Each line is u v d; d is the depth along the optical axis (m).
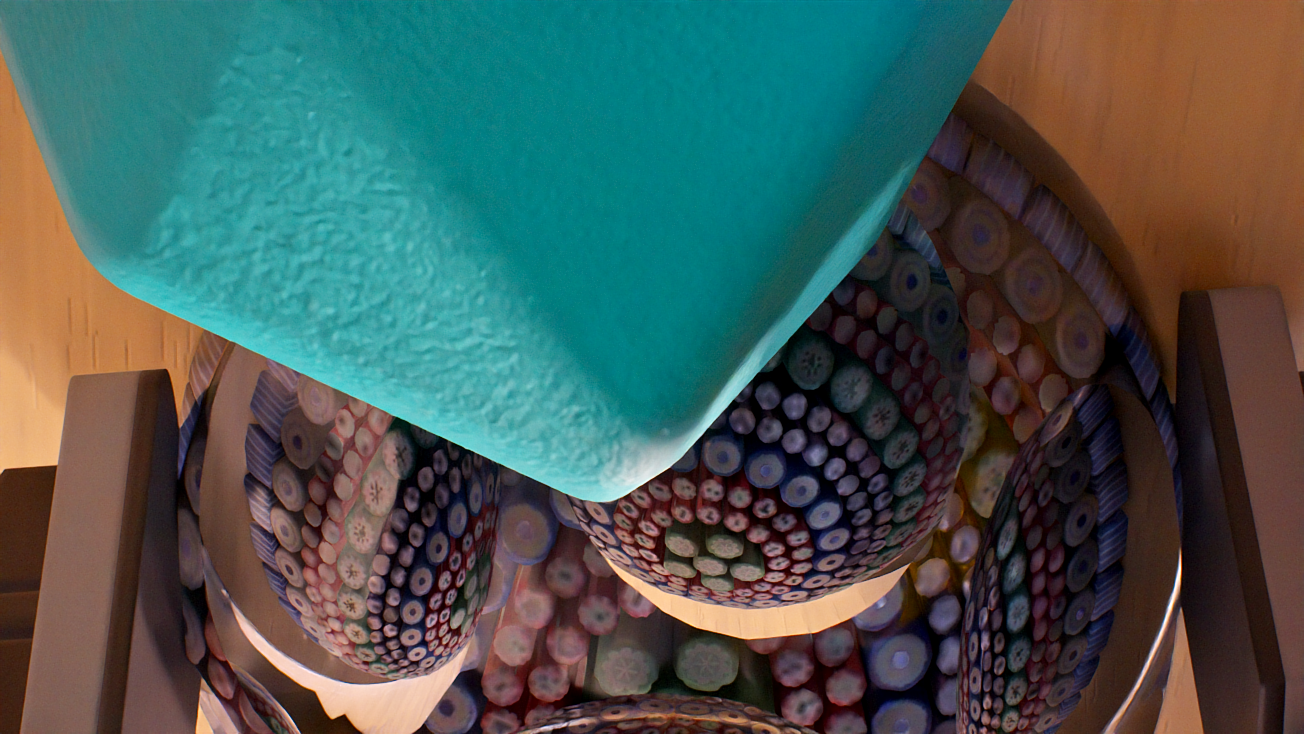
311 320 0.196
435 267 0.194
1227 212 0.264
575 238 0.193
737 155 0.190
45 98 0.197
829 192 0.196
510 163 0.190
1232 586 0.242
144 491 0.250
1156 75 0.258
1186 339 0.259
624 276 0.194
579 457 0.201
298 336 0.197
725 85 0.187
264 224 0.193
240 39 0.186
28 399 0.277
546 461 0.202
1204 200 0.264
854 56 0.186
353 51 0.186
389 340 0.197
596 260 0.194
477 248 0.193
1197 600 0.260
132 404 0.257
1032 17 0.255
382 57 0.187
